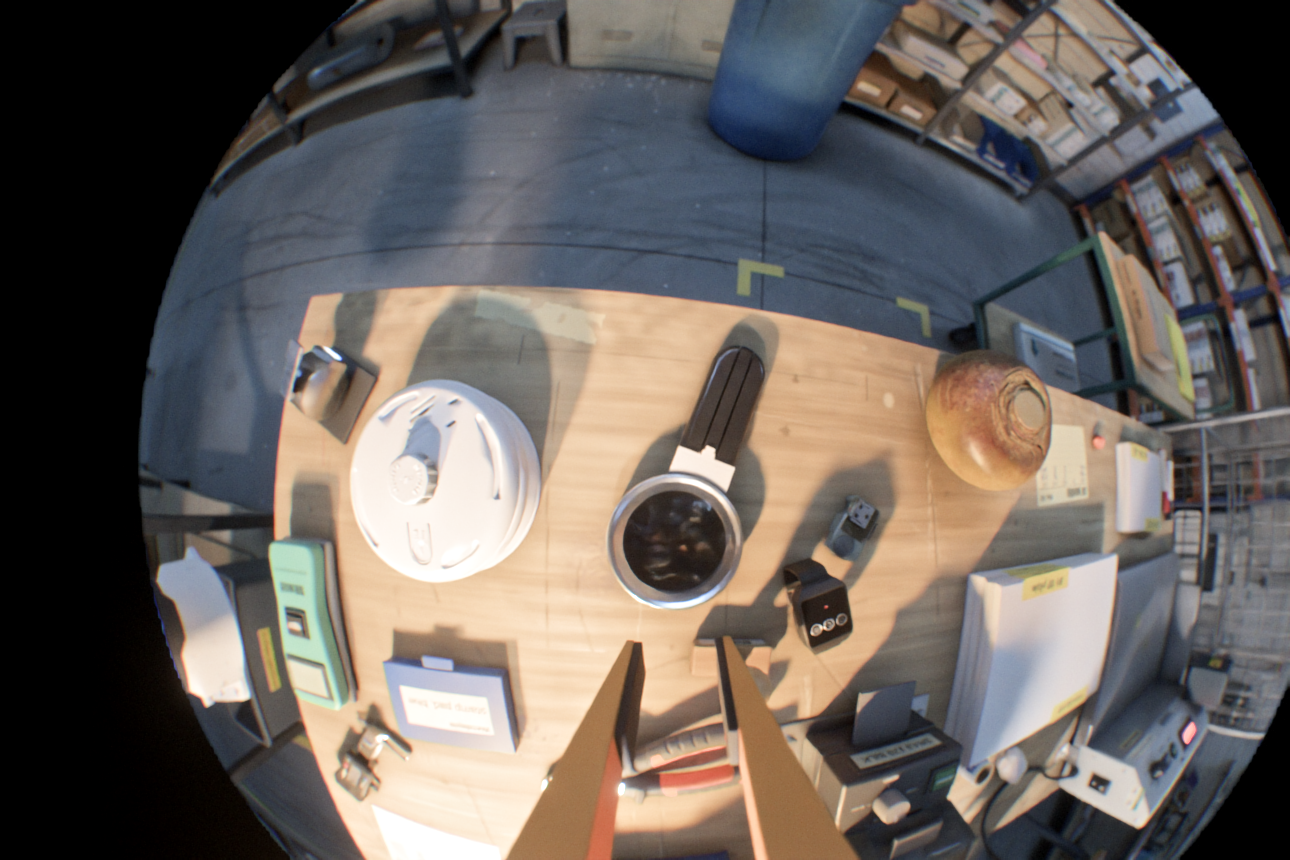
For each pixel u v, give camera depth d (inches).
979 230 62.22
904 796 8.71
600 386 10.79
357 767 6.77
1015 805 14.11
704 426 10.74
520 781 9.02
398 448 7.36
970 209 62.42
